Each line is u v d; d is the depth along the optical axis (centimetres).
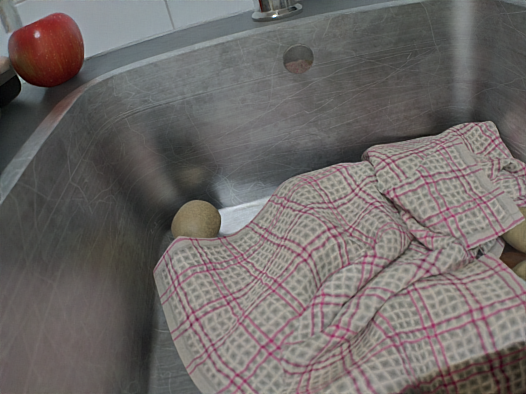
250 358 24.6
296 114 38.5
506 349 20.3
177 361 28.9
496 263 24.8
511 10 29.5
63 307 20.6
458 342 22.0
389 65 36.9
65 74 36.5
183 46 36.7
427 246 29.1
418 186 30.0
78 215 25.7
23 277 17.9
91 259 25.7
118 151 35.5
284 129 39.2
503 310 21.1
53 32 33.5
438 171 30.8
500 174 31.2
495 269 24.4
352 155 41.9
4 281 16.4
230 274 31.4
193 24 45.3
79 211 26.0
